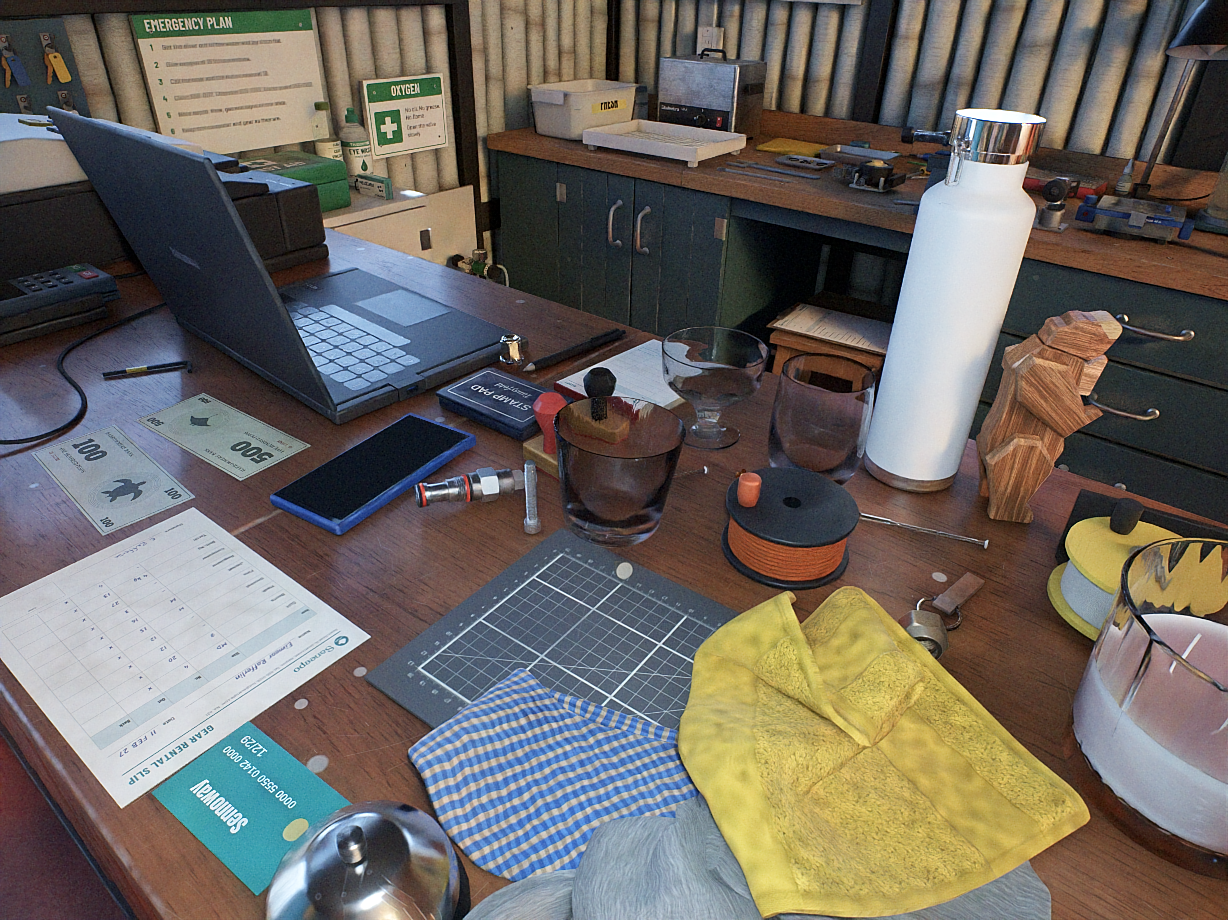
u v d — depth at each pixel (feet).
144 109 5.272
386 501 1.910
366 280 3.136
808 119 7.483
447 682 1.434
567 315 2.991
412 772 1.284
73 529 1.805
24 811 4.507
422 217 6.236
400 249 6.178
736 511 1.707
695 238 6.524
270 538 1.796
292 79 5.908
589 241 7.265
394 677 1.441
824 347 6.261
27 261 3.138
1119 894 1.132
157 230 2.272
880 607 1.536
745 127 7.278
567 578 1.688
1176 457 4.919
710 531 1.859
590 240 7.253
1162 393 4.823
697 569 1.740
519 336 2.693
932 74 6.753
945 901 1.072
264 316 2.083
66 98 4.825
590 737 1.305
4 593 1.617
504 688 1.349
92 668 1.449
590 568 1.717
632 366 2.561
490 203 8.013
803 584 1.685
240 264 1.955
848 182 6.080
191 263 2.239
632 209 6.809
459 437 2.137
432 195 7.303
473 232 7.862
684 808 1.126
